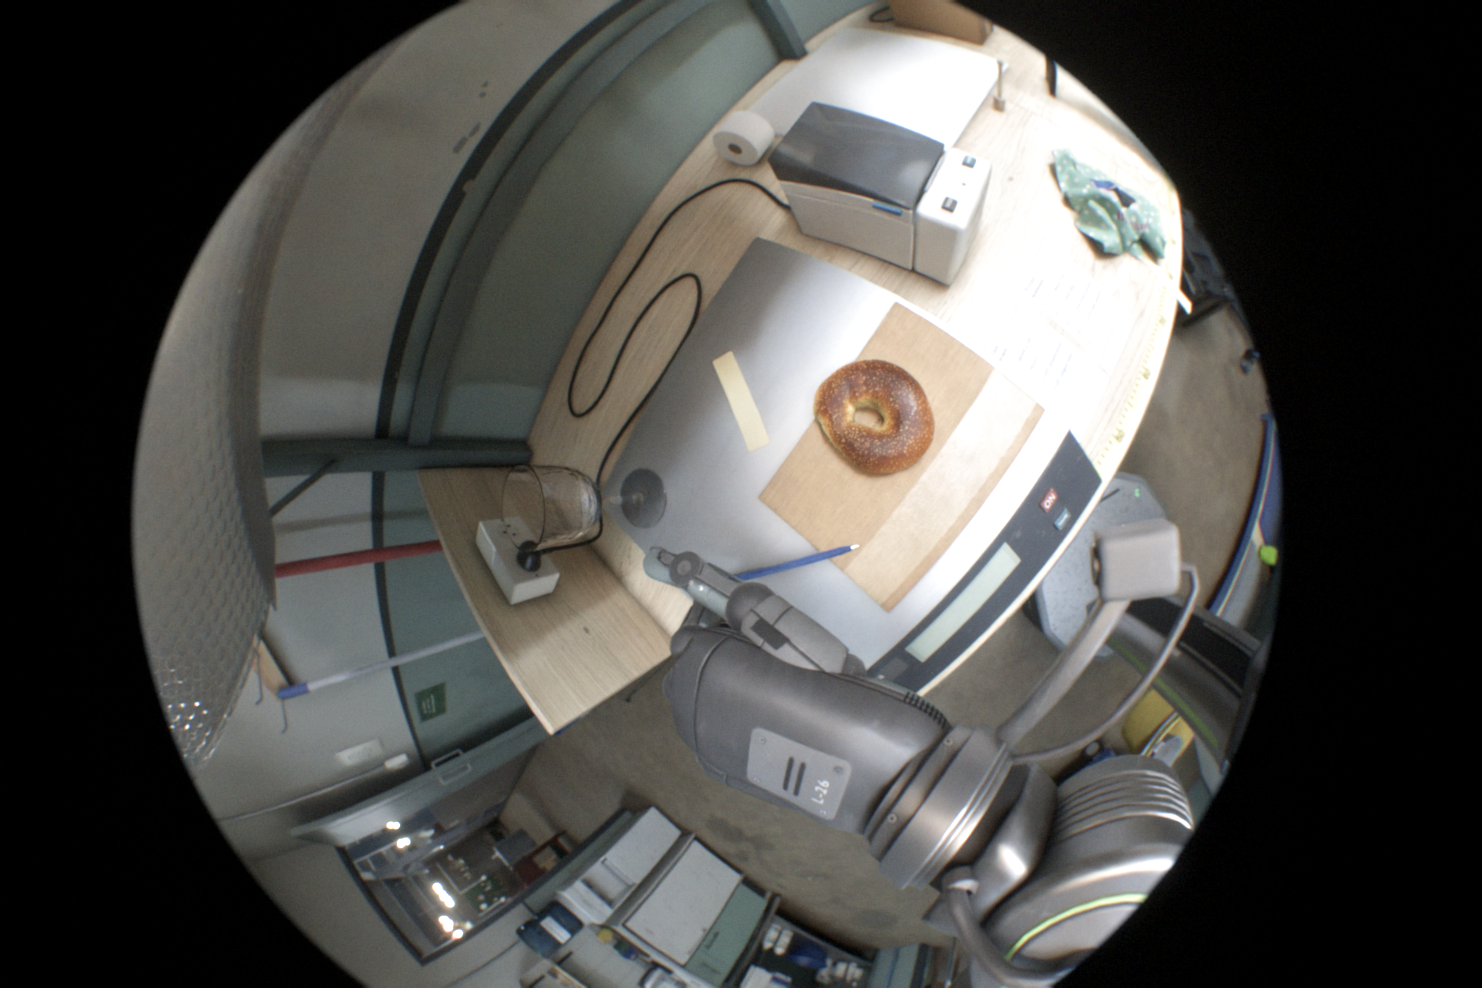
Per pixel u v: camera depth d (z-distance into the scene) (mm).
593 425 527
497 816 4923
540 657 337
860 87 202
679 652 143
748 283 304
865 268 299
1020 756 57
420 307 304
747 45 197
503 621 343
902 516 261
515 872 2122
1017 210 180
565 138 251
